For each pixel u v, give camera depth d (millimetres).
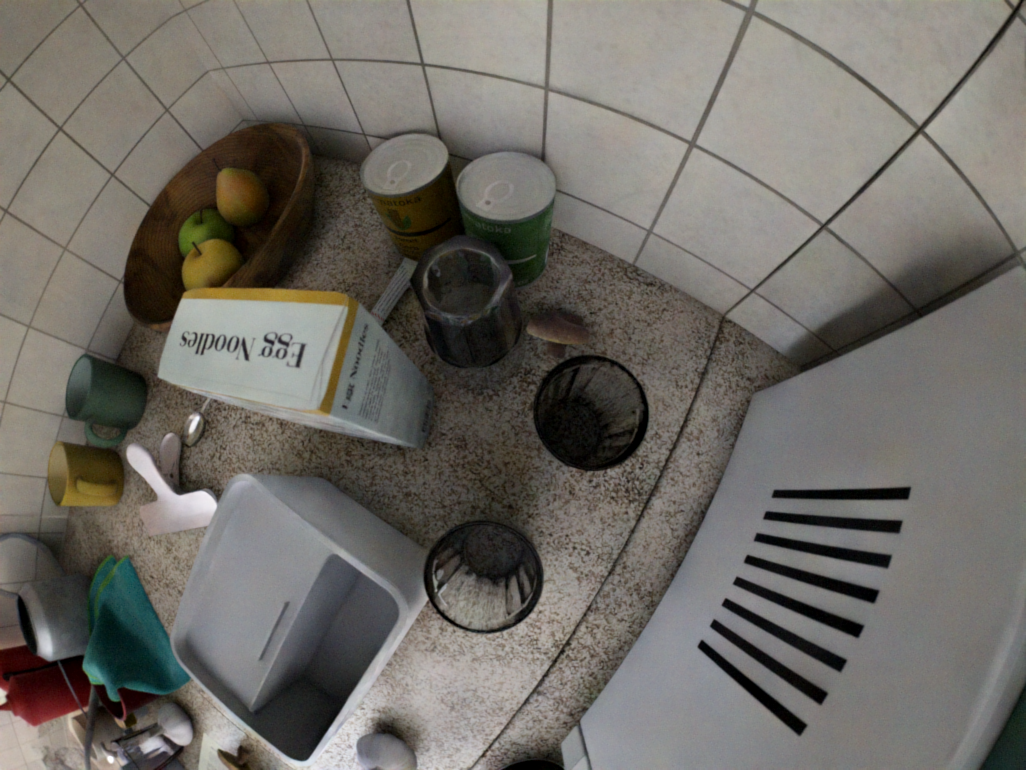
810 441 195
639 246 325
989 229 70
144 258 312
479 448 331
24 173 124
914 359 118
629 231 313
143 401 354
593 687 286
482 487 325
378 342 194
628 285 351
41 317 231
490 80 217
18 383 220
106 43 116
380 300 345
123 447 354
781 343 318
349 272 370
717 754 117
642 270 354
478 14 160
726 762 108
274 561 228
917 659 56
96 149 201
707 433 322
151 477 301
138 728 274
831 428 178
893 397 129
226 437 346
